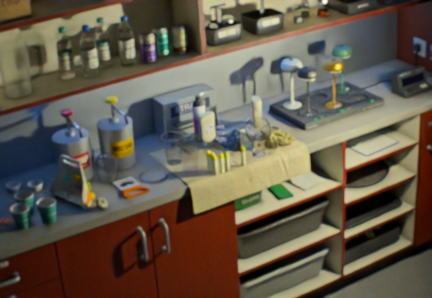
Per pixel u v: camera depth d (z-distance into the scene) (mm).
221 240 3588
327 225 4055
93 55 3388
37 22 3123
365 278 4288
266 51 4061
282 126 3851
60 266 3193
